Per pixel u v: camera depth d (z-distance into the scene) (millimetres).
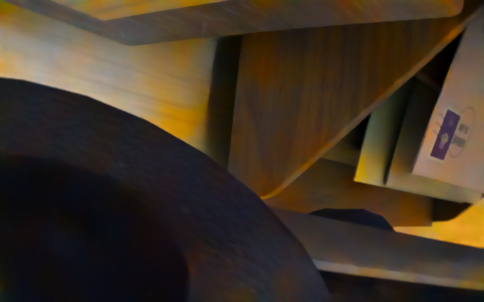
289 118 278
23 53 242
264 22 179
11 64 238
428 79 265
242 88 299
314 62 274
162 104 304
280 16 172
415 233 543
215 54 333
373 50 255
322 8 161
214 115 333
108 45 277
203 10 174
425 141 266
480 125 309
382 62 251
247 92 297
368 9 157
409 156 324
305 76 276
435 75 269
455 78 267
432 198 472
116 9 176
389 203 412
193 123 321
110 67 278
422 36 241
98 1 170
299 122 274
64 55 258
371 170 301
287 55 284
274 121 284
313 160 270
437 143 276
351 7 157
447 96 267
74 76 263
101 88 275
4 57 235
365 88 255
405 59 244
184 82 315
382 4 152
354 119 257
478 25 266
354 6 156
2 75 235
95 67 272
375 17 163
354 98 258
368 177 301
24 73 243
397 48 247
